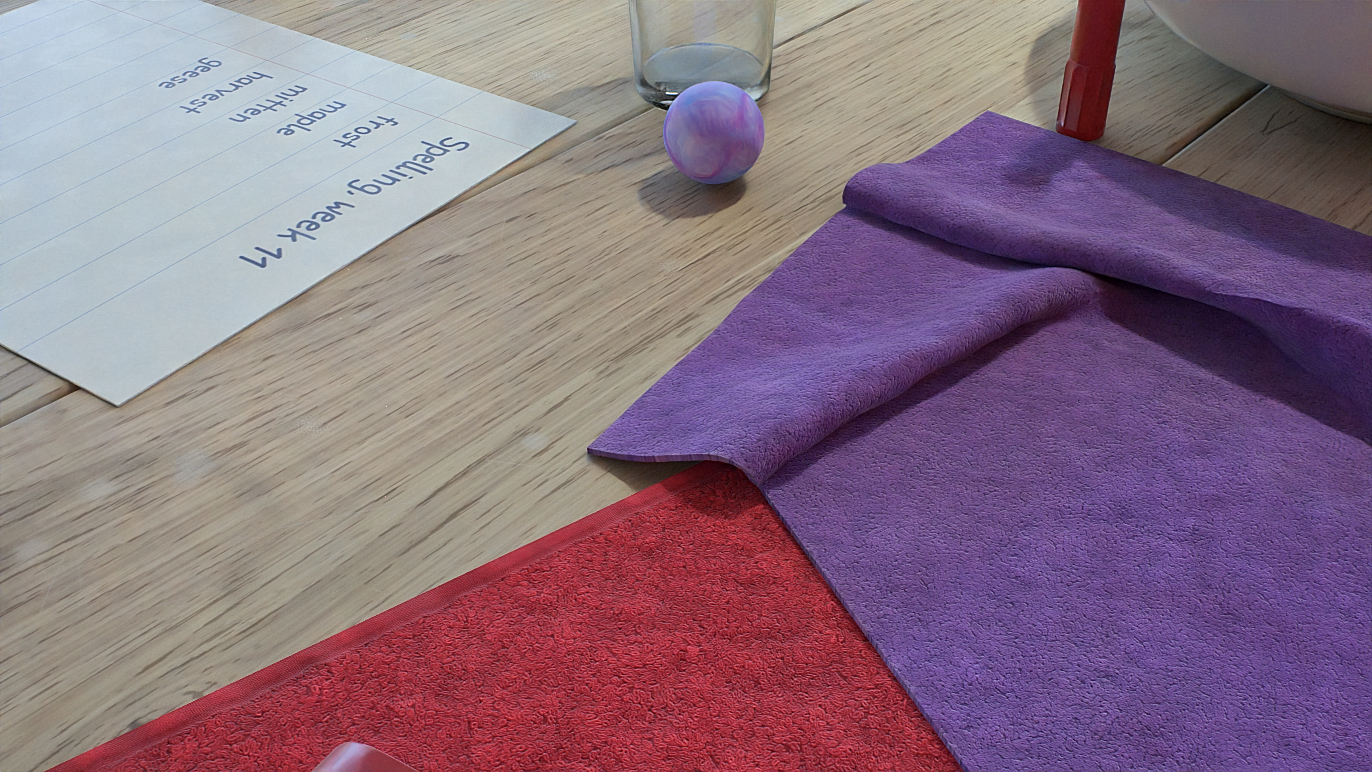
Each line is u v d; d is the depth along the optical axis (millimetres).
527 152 540
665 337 444
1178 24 538
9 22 640
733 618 344
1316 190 515
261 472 394
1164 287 436
